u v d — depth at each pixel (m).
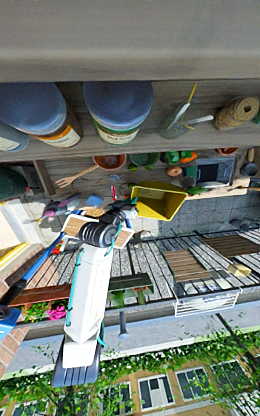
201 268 1.230
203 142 0.314
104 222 0.326
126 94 0.163
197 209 1.877
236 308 2.822
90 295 0.252
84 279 0.260
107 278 0.303
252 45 0.058
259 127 0.315
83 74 0.063
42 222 1.680
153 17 0.051
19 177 1.047
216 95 0.278
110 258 0.308
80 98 0.251
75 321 0.253
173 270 1.229
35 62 0.055
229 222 2.038
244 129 0.313
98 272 0.268
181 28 0.053
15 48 0.050
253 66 0.066
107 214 0.342
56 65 0.057
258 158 0.717
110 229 0.284
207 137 0.310
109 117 0.171
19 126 0.164
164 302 0.960
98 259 0.266
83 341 0.243
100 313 0.288
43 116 0.163
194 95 0.271
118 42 0.052
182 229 1.994
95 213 1.550
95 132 0.280
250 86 0.255
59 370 0.262
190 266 1.260
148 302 0.960
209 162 0.791
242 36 0.056
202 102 0.280
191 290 2.259
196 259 1.336
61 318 0.893
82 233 0.283
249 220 1.930
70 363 0.259
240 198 1.882
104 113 0.169
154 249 2.102
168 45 0.054
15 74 0.060
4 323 0.306
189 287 2.300
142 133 0.291
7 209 1.553
